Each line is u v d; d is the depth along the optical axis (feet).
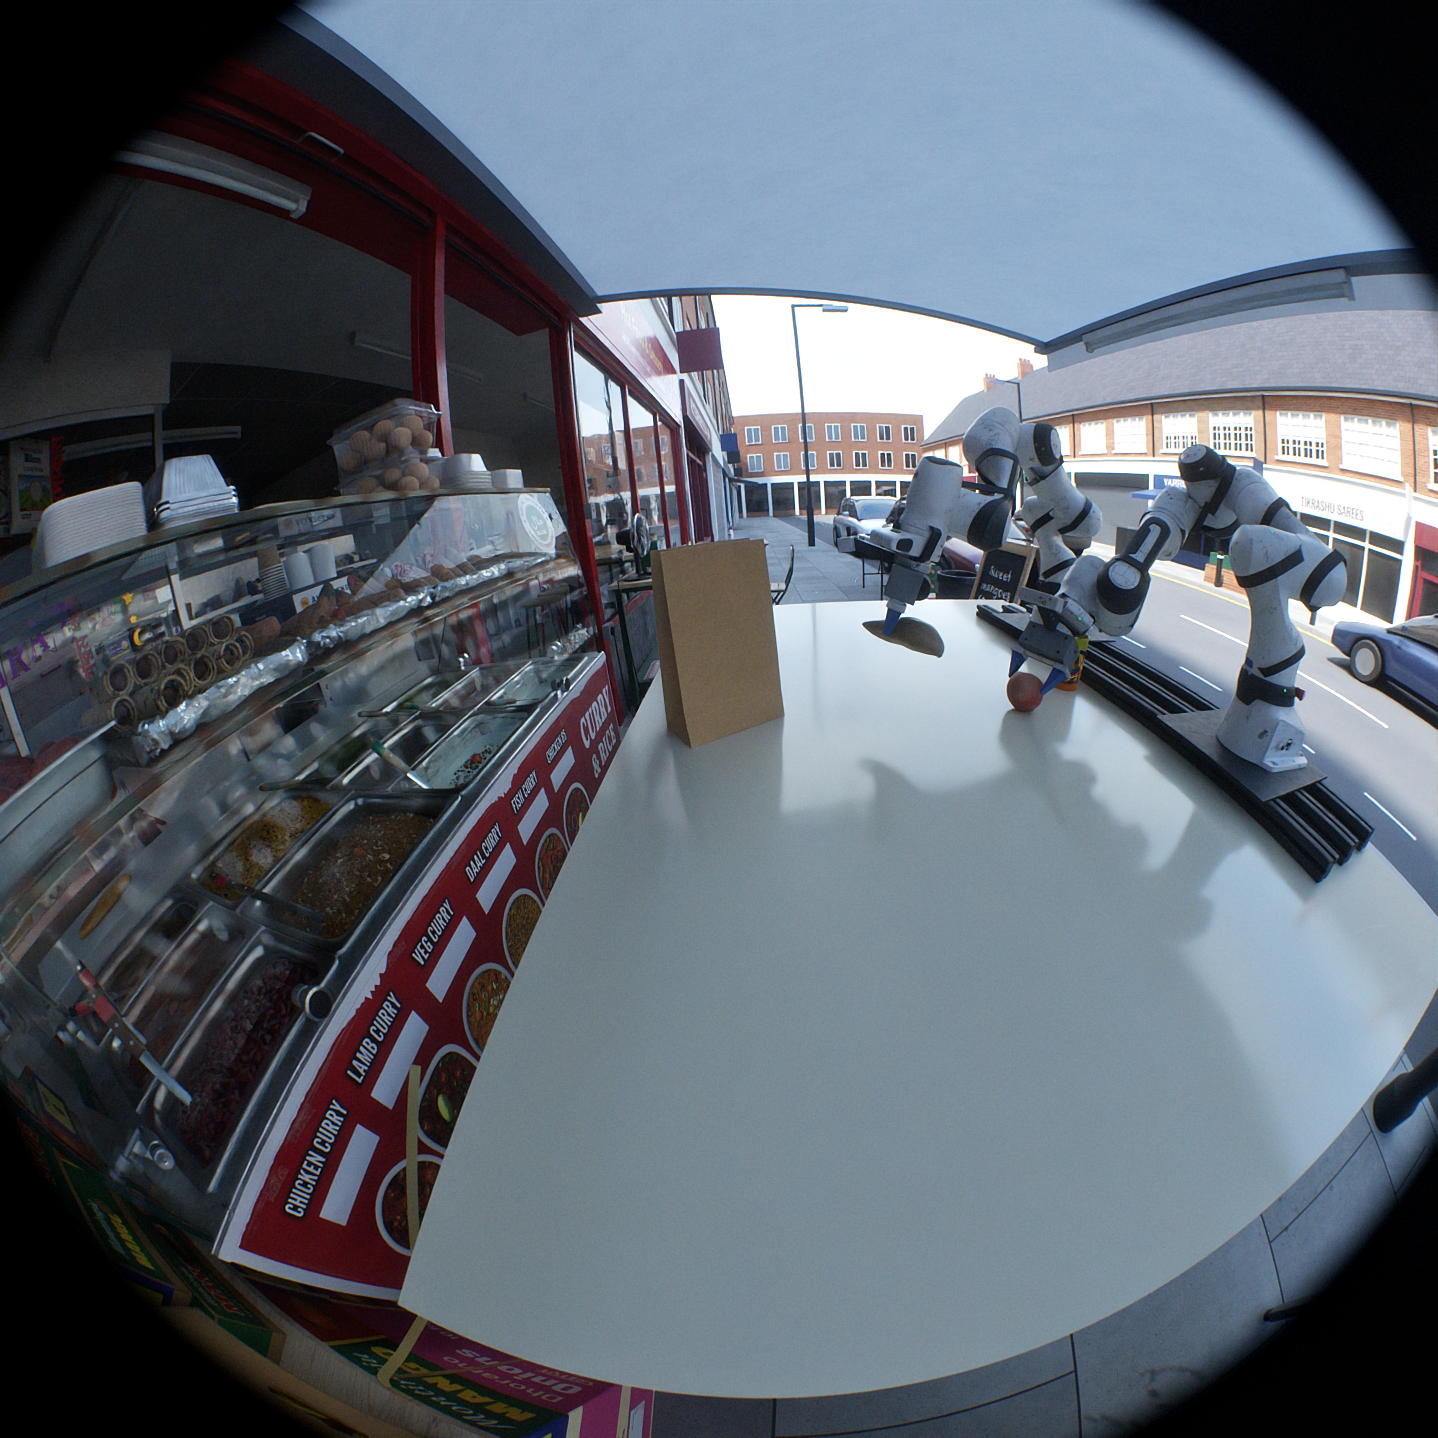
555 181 2.606
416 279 2.675
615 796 2.243
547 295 4.994
